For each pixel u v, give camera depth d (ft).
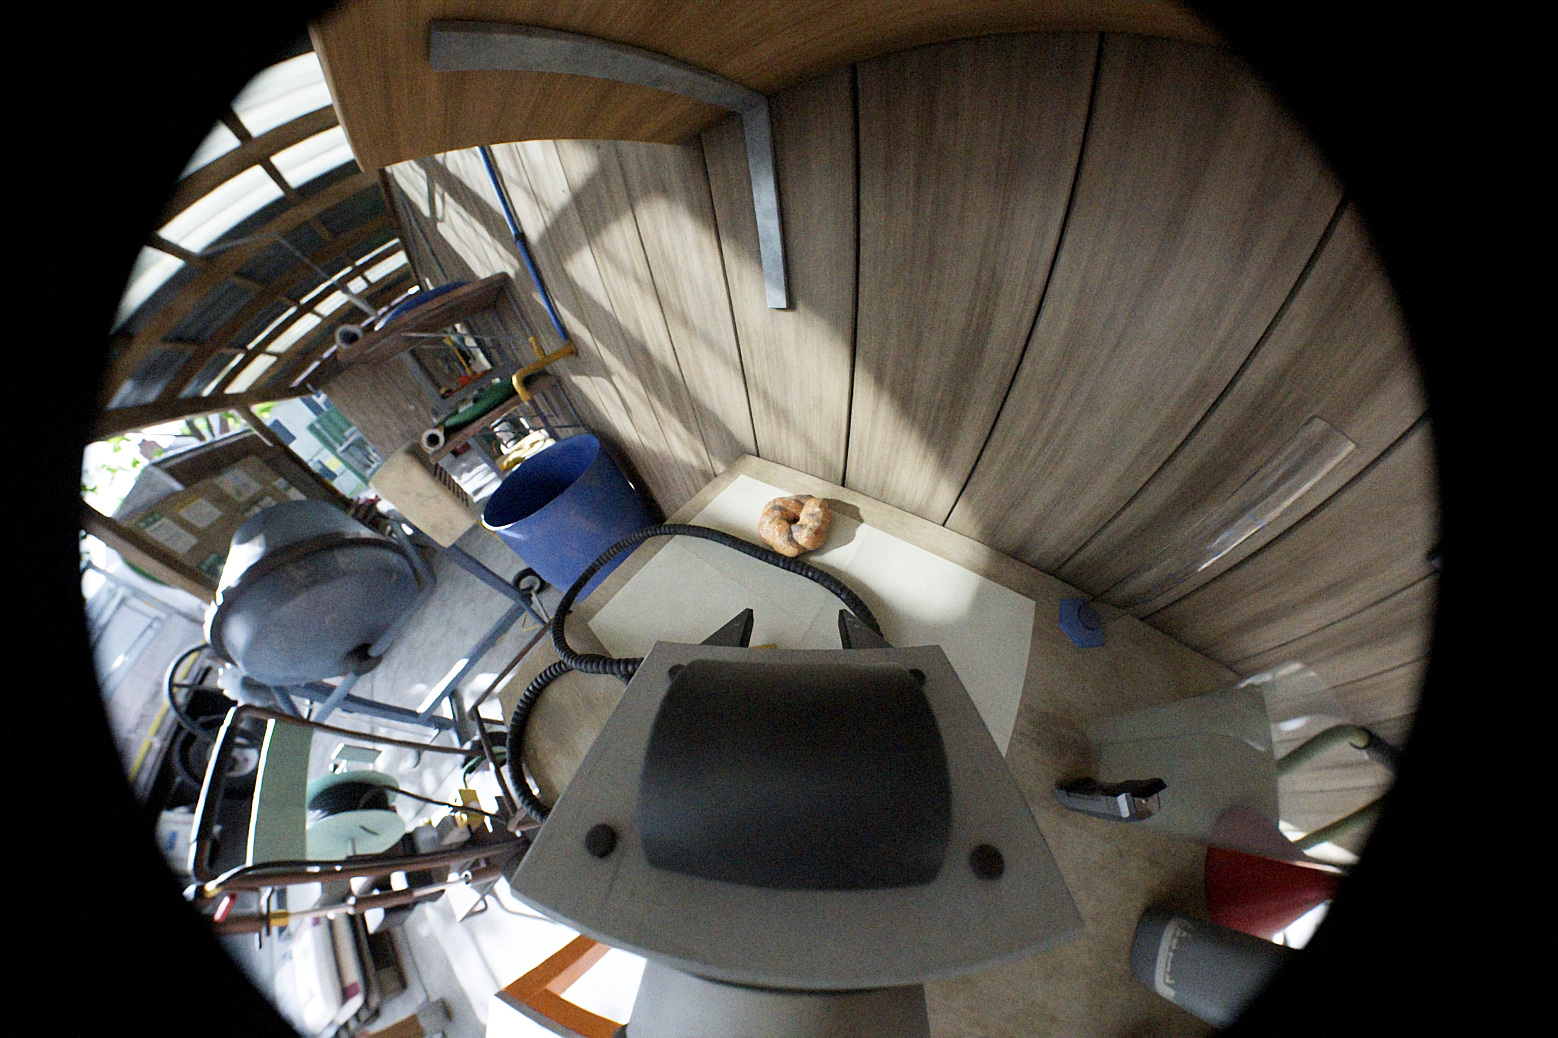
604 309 1.259
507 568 5.129
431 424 10.479
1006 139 0.197
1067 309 0.348
